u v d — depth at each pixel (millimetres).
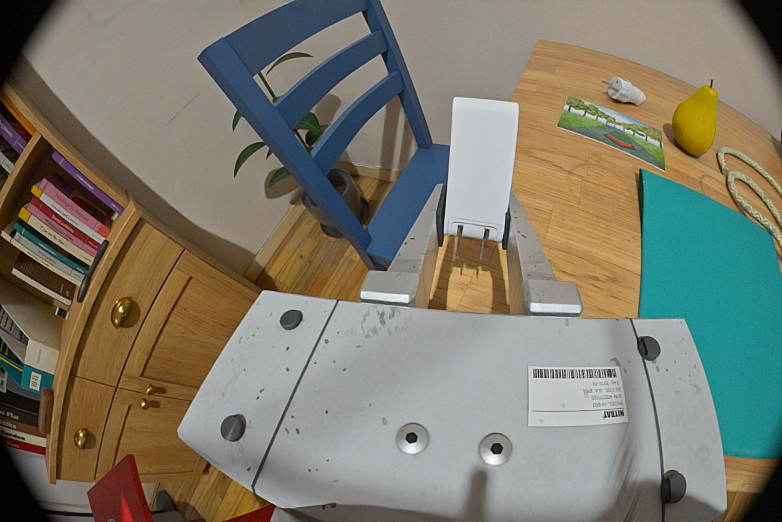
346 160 1373
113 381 420
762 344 73
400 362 53
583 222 199
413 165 696
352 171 1419
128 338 464
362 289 77
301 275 1200
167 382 597
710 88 113
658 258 160
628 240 178
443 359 51
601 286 170
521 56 497
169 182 735
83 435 291
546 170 235
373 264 663
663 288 148
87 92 325
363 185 1378
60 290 351
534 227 210
